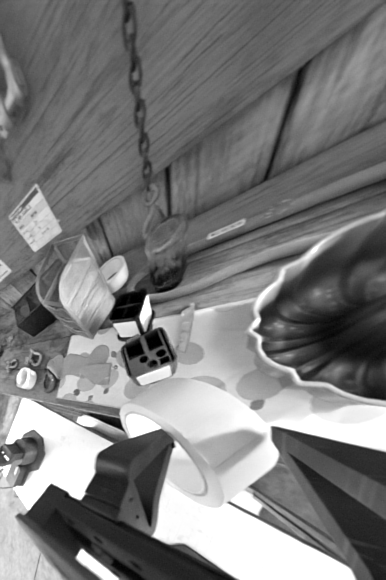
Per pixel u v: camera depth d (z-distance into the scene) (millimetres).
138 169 351
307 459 60
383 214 181
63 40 247
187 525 365
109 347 495
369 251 214
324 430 229
